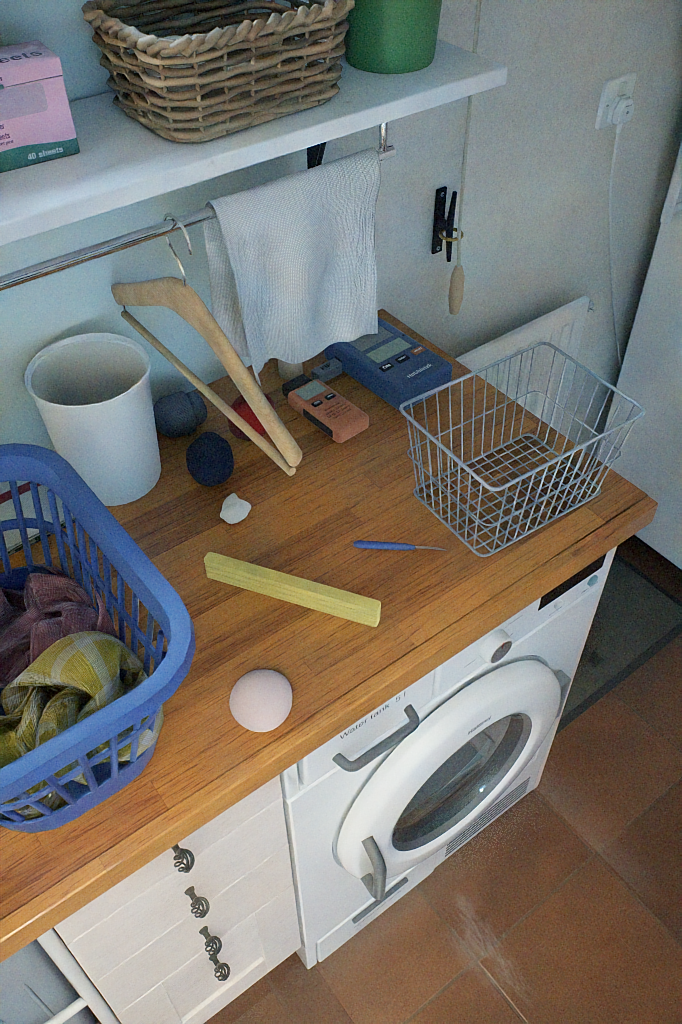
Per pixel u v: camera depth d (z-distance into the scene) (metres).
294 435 1.315
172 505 1.213
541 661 1.420
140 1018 1.252
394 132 1.342
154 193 0.890
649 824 1.826
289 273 1.030
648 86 1.655
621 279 2.001
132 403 1.108
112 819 0.896
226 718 0.978
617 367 2.240
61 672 0.876
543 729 1.473
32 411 1.234
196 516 1.198
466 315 1.722
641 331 2.012
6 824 0.848
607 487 1.233
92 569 0.968
